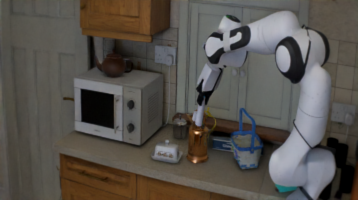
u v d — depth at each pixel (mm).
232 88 2584
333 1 2265
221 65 1759
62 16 2765
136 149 2381
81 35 2739
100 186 2361
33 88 2956
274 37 1385
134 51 2763
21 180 3192
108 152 2323
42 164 3081
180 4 2581
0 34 3026
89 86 2439
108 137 2457
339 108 2327
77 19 2726
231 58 1630
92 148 2357
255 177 2134
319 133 1315
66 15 2763
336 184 2073
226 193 2046
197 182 2091
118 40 2791
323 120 1300
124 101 2372
